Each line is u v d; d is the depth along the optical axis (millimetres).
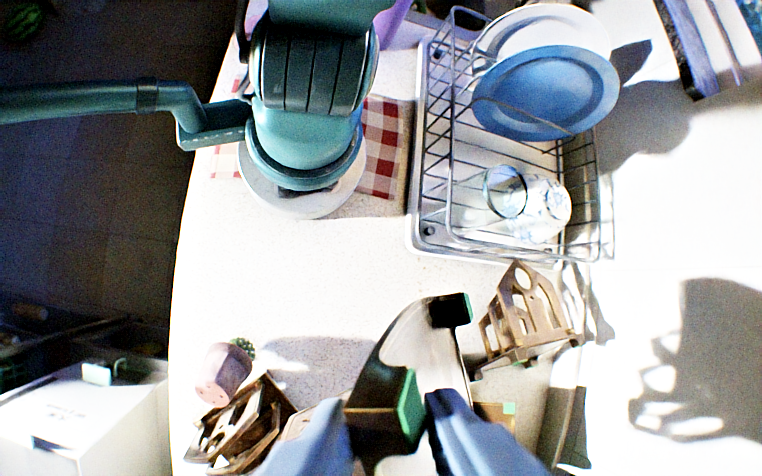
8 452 271
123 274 998
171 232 1060
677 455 220
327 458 53
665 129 298
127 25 1023
